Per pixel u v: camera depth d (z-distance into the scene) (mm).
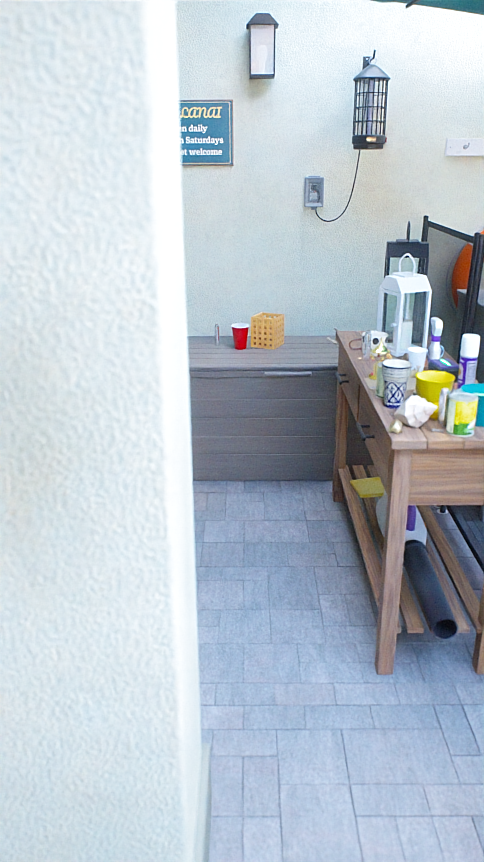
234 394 3379
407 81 3474
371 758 1912
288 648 2340
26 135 868
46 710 1192
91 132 867
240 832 1705
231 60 3442
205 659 2290
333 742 1965
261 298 3861
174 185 1094
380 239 3747
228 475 3532
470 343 2205
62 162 879
